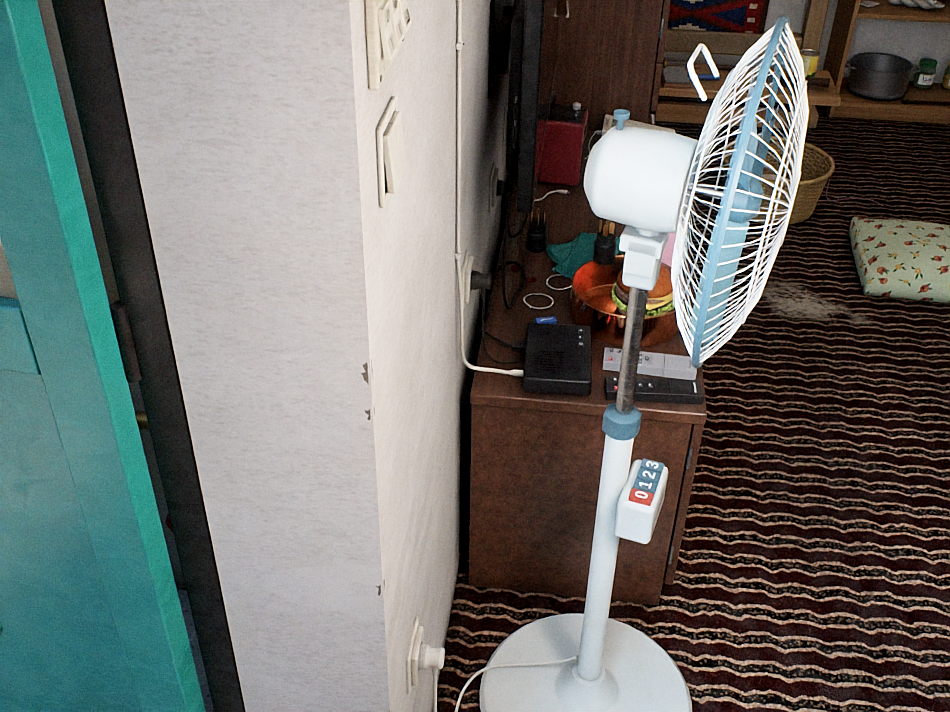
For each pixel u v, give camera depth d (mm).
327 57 809
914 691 1920
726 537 2238
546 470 1898
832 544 2226
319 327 968
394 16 885
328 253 917
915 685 1931
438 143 1323
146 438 1850
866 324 2936
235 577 1200
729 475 2402
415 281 1227
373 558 1151
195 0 794
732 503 2325
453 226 1559
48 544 1189
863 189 3647
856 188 3652
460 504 2073
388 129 941
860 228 3253
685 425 1795
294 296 950
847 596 2107
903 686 1929
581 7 2606
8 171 863
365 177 893
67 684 1363
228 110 846
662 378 1846
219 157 873
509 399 1796
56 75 1447
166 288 963
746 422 2564
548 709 1834
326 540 1143
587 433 1833
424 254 1282
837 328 2916
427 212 1277
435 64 1240
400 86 1022
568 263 2150
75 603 1247
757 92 1032
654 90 2712
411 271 1191
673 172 1193
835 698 1905
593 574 1665
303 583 1191
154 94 846
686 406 1781
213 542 1168
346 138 848
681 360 1858
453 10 1357
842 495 2353
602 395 1802
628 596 2073
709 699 1899
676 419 1776
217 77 830
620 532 1537
